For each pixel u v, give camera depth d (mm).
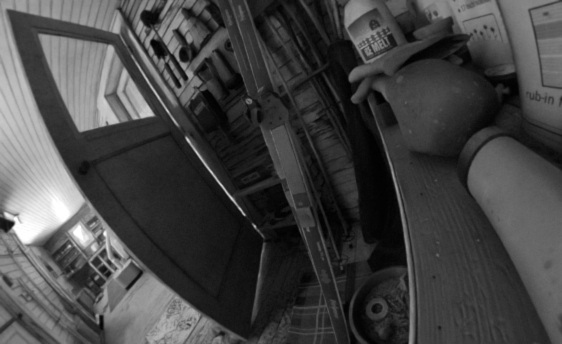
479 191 52
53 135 402
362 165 656
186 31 818
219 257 953
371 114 467
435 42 127
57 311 914
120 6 818
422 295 57
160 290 1746
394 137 181
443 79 80
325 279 497
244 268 1067
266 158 933
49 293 1020
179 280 649
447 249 64
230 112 1020
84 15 637
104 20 816
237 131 1072
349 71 480
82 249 3856
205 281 775
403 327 333
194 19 737
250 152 1117
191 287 678
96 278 3654
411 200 104
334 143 876
